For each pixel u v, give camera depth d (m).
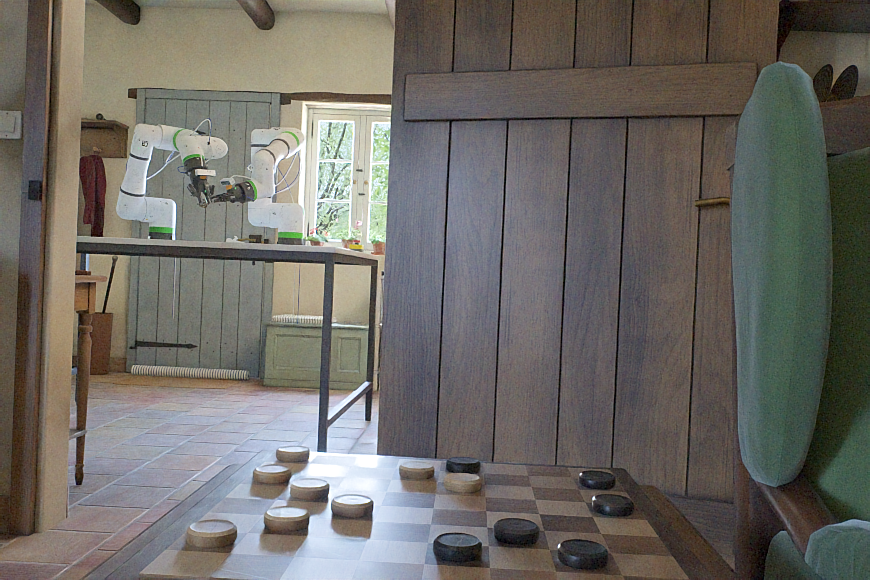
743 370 0.682
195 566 0.450
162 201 4.366
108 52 6.023
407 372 2.253
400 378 2.259
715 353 2.013
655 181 2.057
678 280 2.040
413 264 2.248
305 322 5.616
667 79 2.029
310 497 0.591
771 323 0.596
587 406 2.106
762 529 0.700
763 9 1.982
